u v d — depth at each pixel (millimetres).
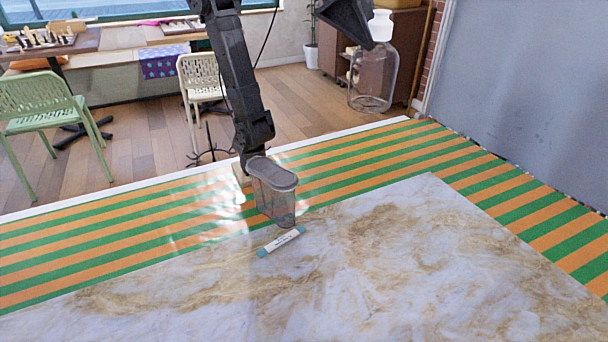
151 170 2208
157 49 3171
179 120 2820
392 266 529
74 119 1893
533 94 690
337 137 878
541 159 703
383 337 435
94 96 2935
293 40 3950
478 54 781
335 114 2889
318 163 777
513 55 702
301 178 729
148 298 486
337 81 3459
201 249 562
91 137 1953
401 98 2850
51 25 2305
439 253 550
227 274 520
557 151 665
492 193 680
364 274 517
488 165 763
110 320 458
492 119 786
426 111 951
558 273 515
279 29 3802
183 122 2788
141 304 478
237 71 595
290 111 2948
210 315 463
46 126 1845
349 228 600
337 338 435
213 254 553
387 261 538
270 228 602
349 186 703
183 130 2671
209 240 580
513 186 698
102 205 660
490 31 740
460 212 632
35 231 602
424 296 484
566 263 532
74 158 2339
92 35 2303
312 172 747
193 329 446
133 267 534
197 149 2245
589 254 547
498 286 497
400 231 592
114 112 2965
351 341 431
